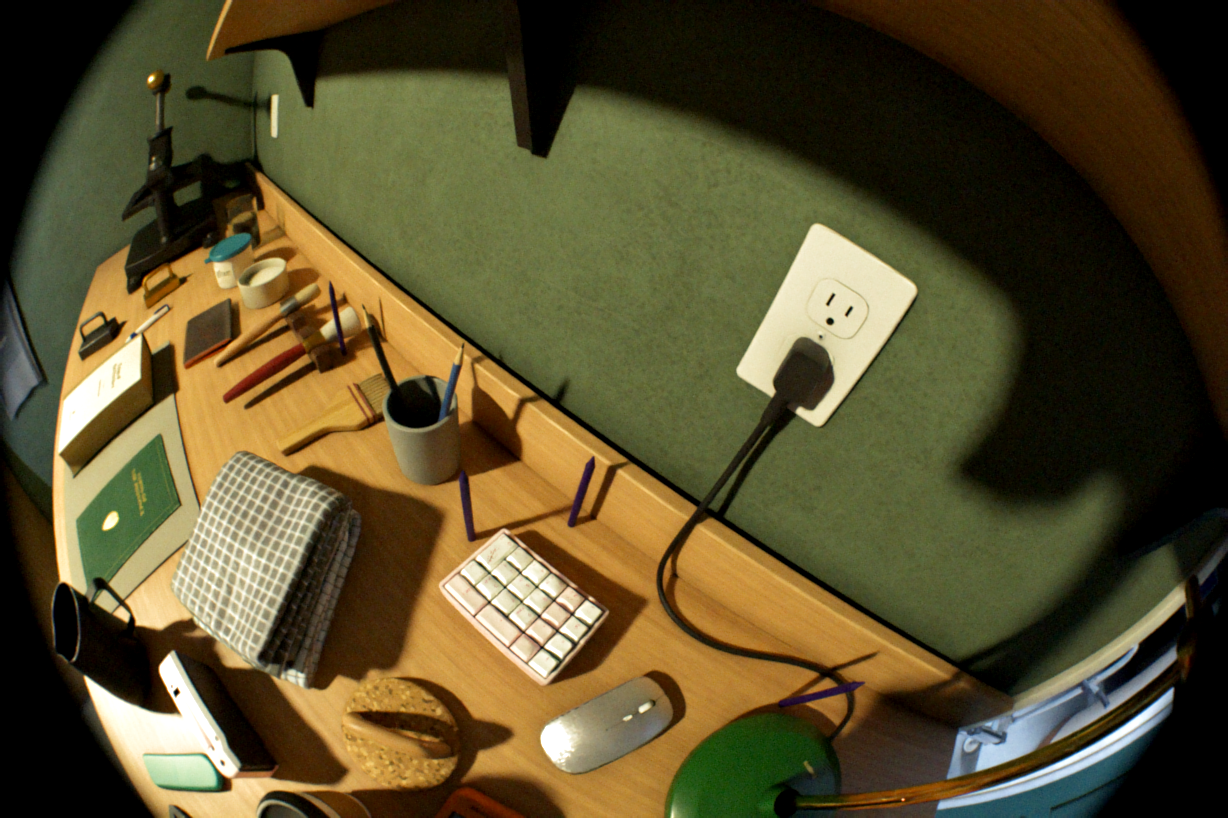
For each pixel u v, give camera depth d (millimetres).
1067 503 145
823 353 208
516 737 224
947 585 234
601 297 296
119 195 305
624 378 324
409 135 320
